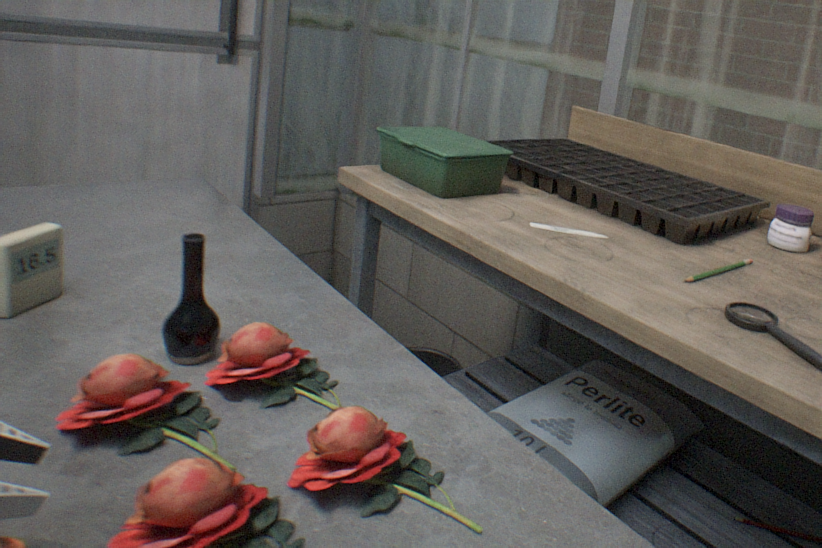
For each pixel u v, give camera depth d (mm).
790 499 1133
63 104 1727
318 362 753
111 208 1107
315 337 807
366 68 2275
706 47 2676
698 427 1242
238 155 2139
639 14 1489
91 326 739
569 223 998
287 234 2248
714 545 997
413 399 714
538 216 1008
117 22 1779
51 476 512
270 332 687
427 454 627
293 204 2239
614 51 1498
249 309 847
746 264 925
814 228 1162
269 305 868
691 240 1011
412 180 1061
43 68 1673
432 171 1018
